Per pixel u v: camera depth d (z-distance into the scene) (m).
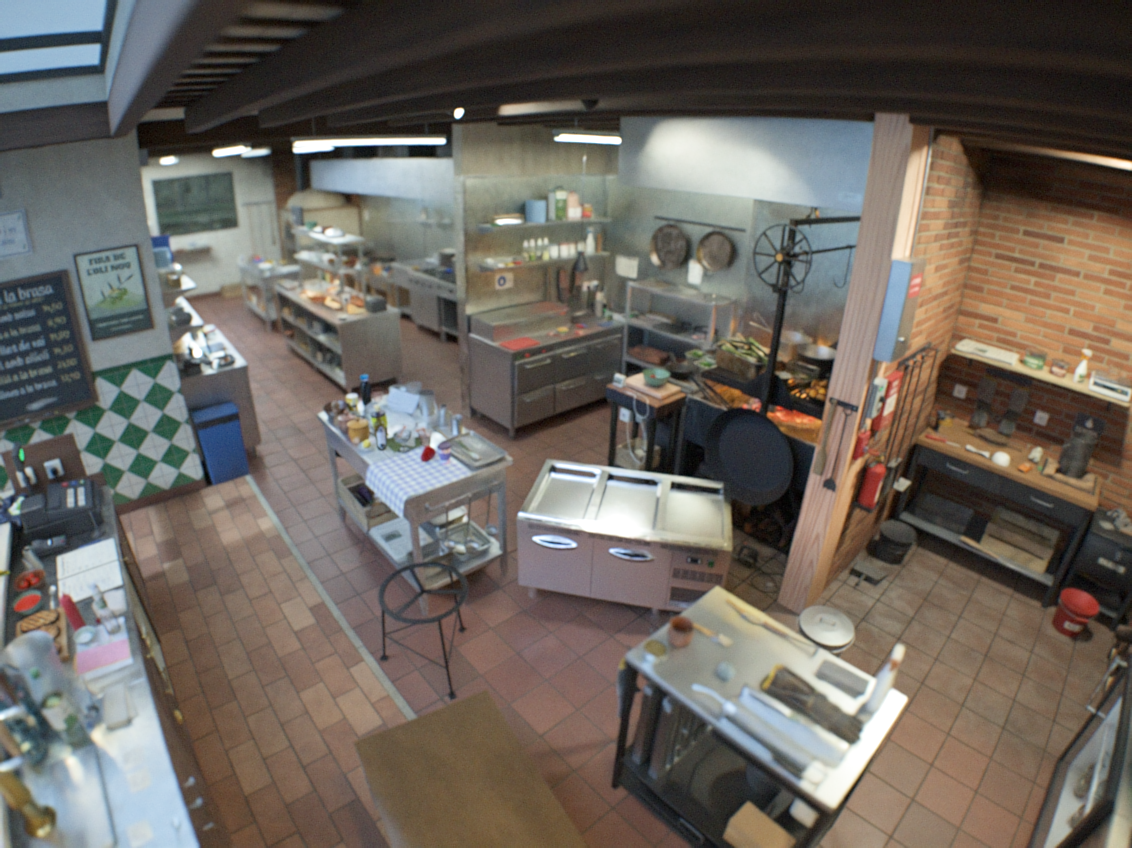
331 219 10.729
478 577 3.739
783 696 1.845
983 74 1.224
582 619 3.418
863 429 3.013
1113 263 2.981
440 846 1.767
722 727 1.765
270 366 7.202
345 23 1.407
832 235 4.438
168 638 3.042
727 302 5.191
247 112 2.530
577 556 3.285
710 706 1.844
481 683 2.957
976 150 3.139
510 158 5.235
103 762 1.486
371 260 9.807
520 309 5.727
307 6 1.332
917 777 2.368
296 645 3.109
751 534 4.177
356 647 3.134
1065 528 3.569
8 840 1.093
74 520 2.508
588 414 6.091
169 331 4.194
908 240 2.627
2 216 2.963
